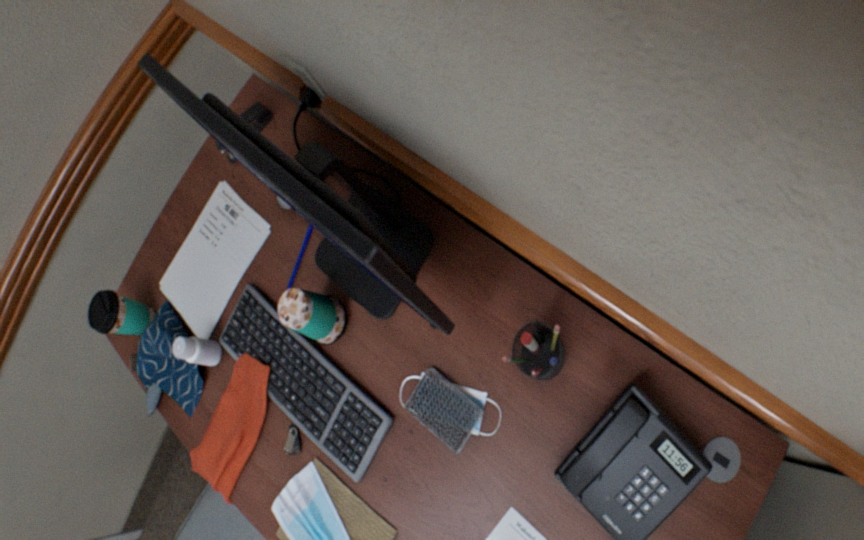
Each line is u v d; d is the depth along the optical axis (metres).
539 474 0.760
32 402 0.817
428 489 0.751
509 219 0.678
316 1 0.397
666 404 0.787
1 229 0.633
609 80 0.258
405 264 0.629
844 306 0.304
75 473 1.008
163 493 1.394
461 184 0.690
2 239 0.641
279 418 0.771
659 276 0.503
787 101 0.189
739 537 0.736
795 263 0.301
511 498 0.751
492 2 0.254
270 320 0.787
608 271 0.611
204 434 0.759
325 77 0.636
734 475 0.758
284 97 0.926
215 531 0.956
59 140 0.700
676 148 0.278
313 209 0.409
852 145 0.184
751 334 0.476
